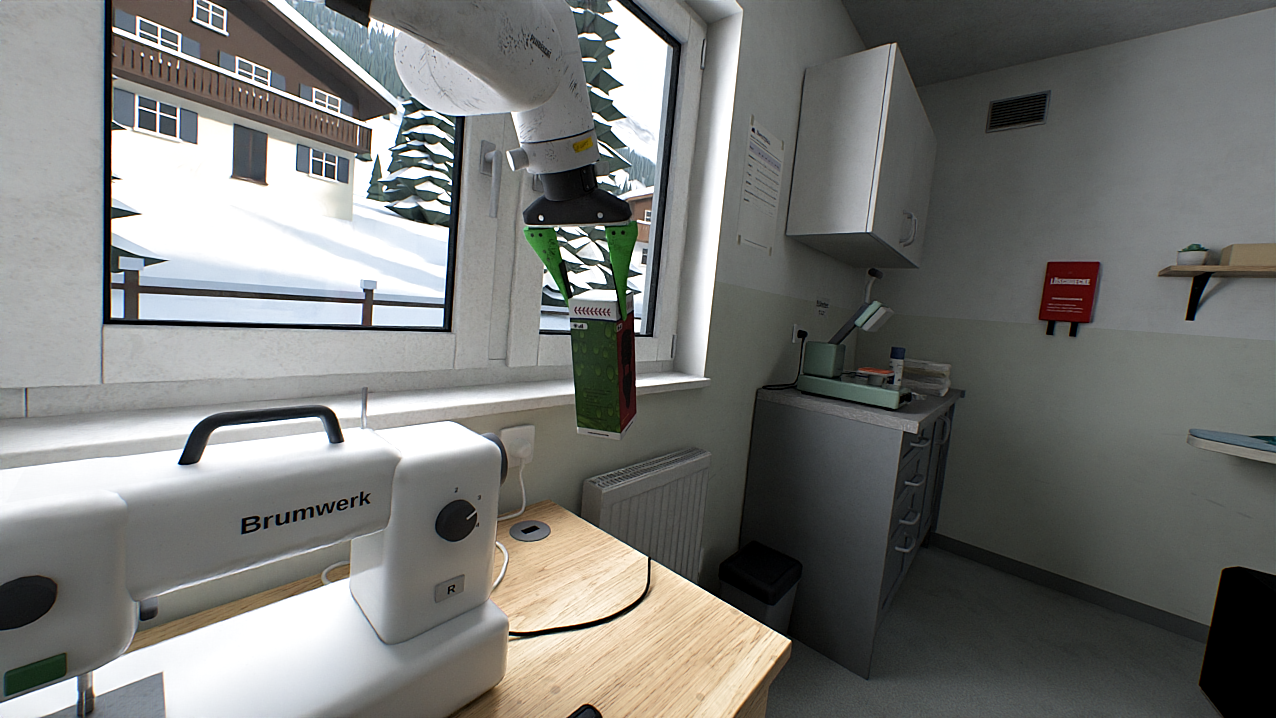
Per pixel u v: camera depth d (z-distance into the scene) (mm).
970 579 2180
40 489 283
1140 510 1979
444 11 248
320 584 622
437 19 248
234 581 610
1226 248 1767
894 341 2629
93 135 542
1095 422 2074
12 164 502
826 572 1577
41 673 263
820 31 1818
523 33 285
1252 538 1779
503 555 734
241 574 615
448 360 914
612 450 1166
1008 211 2288
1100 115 2070
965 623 1837
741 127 1451
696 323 1483
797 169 1758
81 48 528
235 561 333
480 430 866
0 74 490
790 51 1643
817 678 1476
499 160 886
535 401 922
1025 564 2230
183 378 626
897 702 1411
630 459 1226
